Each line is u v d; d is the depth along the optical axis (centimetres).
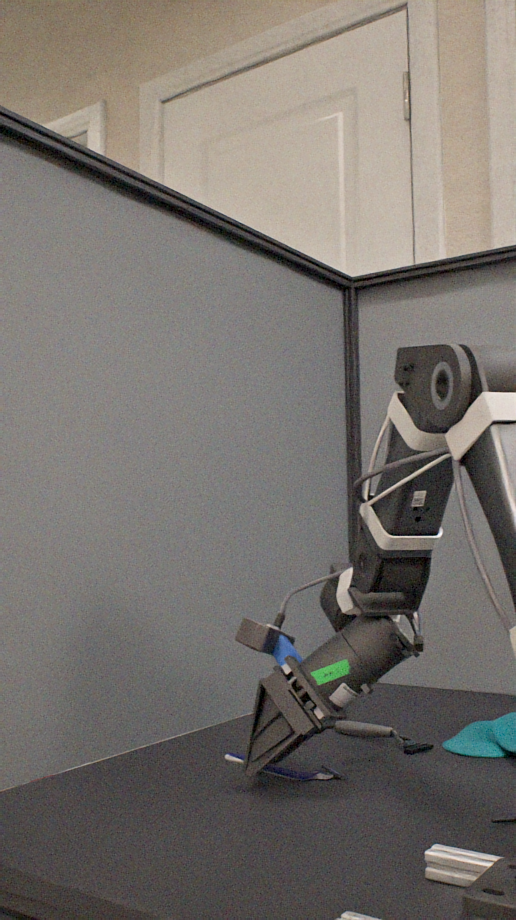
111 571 103.7
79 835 75.4
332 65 180.6
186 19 205.4
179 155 204.1
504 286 141.1
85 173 104.0
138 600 107.3
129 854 70.7
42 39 235.9
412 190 168.6
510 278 140.6
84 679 99.2
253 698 126.1
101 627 101.8
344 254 176.9
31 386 95.2
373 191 173.1
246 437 128.4
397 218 169.6
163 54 209.1
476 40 162.2
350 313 154.6
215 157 198.7
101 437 103.6
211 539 120.1
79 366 101.3
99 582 102.0
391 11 173.1
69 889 64.5
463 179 162.0
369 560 84.7
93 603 101.0
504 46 157.4
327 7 180.2
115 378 106.2
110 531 104.0
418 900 61.2
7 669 90.4
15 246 94.5
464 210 161.6
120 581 104.9
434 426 74.0
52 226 99.1
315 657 88.9
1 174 93.5
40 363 96.5
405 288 151.0
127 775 93.9
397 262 169.0
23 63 240.1
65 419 99.1
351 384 153.6
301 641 137.6
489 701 131.5
